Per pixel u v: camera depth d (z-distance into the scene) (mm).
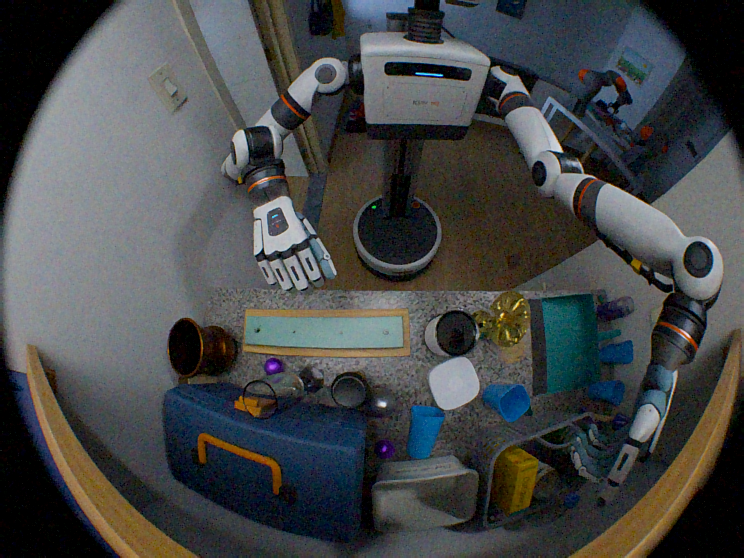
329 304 478
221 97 389
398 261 1174
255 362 438
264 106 1014
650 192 1569
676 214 190
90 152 101
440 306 475
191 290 426
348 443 243
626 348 348
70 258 106
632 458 58
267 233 262
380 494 331
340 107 1915
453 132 498
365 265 1319
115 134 140
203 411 239
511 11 973
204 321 464
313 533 183
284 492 198
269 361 404
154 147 248
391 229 1232
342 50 1646
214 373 379
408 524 258
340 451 232
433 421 347
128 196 217
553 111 1366
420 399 416
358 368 437
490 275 1420
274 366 400
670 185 1120
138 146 206
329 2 742
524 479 226
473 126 1932
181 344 345
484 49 1621
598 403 377
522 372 424
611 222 172
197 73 273
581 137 1641
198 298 452
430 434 344
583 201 218
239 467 215
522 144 338
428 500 327
